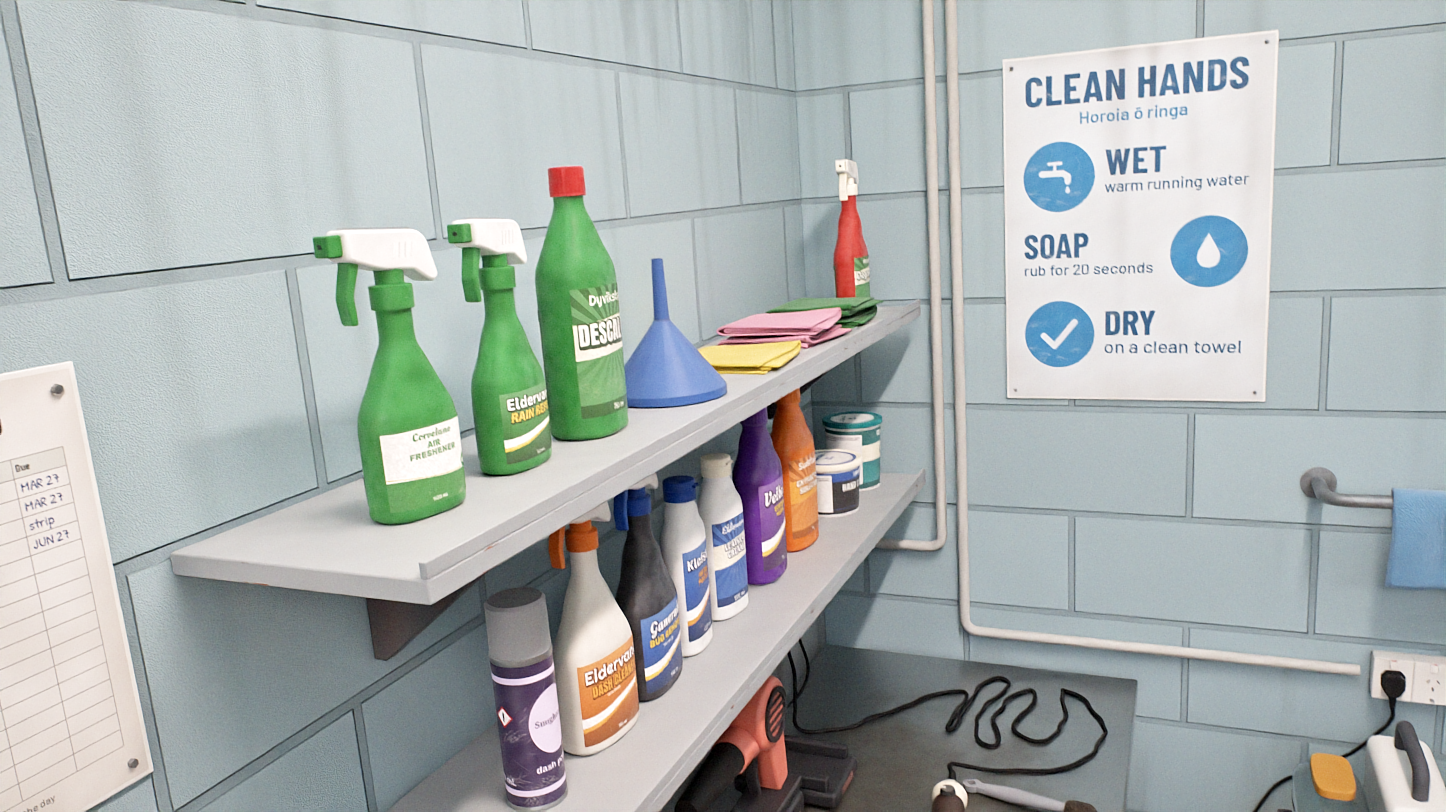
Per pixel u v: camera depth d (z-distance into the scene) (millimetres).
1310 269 1723
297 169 890
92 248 725
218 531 825
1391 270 1678
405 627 960
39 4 687
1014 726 1798
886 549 2129
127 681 750
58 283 703
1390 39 1613
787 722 1877
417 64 1025
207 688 818
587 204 1320
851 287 1871
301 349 898
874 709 1901
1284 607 1851
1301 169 1697
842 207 1887
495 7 1138
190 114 794
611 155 1372
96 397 730
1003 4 1822
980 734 1791
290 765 896
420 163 1032
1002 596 2053
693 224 1604
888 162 1959
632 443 1023
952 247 1927
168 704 787
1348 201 1681
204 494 812
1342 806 1884
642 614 1157
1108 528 1943
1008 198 1883
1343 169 1674
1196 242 1777
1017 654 2066
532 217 1211
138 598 762
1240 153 1722
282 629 886
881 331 1689
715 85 1667
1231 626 1894
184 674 799
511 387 920
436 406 821
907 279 1993
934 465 2050
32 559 686
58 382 699
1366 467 1752
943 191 1931
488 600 966
